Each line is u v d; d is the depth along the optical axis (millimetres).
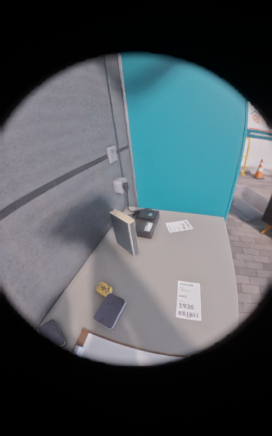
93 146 591
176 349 318
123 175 893
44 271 424
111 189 773
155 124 781
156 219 755
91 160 591
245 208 2262
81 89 469
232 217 2112
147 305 438
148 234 676
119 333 374
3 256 301
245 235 1762
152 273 538
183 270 532
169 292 467
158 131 797
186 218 802
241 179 3266
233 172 764
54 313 431
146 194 1071
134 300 457
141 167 964
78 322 406
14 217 326
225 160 747
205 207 952
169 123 752
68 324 400
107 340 355
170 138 795
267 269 1286
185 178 894
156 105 722
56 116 399
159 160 892
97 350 330
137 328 382
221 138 695
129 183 996
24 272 358
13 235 327
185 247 627
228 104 593
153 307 431
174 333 357
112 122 701
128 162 942
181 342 333
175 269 540
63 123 429
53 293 461
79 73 436
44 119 364
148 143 857
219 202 895
